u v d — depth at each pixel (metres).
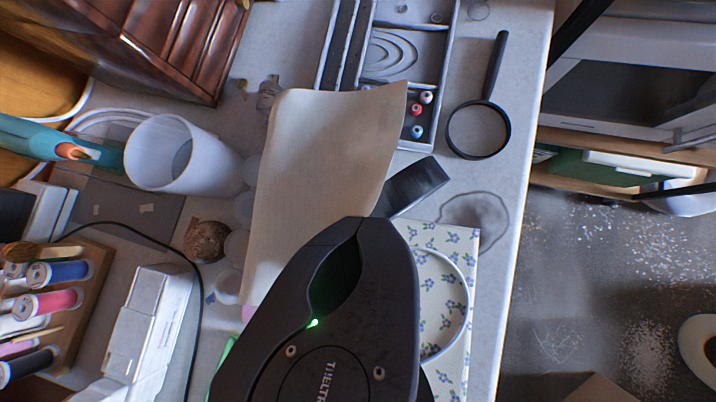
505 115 0.250
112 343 0.237
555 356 0.842
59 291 0.268
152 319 0.236
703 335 0.745
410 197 0.174
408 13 0.286
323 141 0.241
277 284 0.102
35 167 0.315
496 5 0.277
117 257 0.296
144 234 0.291
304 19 0.310
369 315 0.085
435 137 0.264
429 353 0.232
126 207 0.302
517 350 0.860
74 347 0.279
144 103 0.325
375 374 0.068
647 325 0.820
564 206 0.909
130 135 0.318
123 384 0.231
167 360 0.263
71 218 0.313
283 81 0.301
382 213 0.183
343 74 0.285
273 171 0.229
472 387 0.225
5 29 0.231
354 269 0.142
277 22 0.315
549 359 0.843
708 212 0.794
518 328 0.870
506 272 0.235
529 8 0.272
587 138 0.523
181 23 0.235
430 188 0.176
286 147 0.235
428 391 0.075
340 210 0.221
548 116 0.489
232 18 0.288
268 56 0.309
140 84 0.283
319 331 0.082
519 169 0.248
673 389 0.786
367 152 0.216
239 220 0.281
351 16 0.289
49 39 0.226
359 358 0.074
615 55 0.326
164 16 0.218
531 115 0.254
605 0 0.244
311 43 0.304
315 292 0.106
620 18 0.303
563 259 0.883
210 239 0.249
